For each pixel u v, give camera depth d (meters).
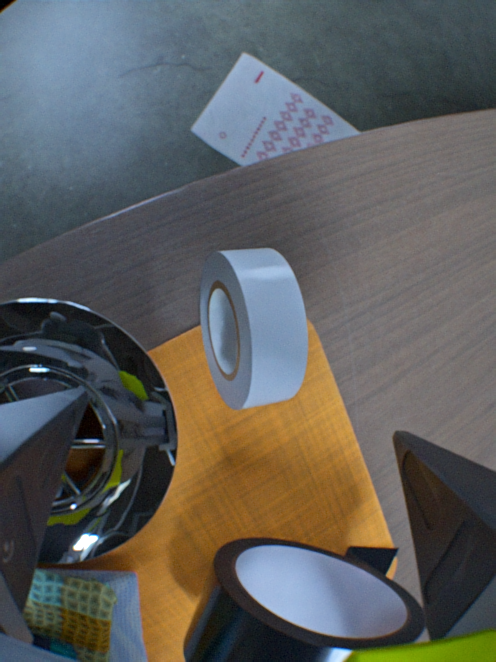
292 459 0.209
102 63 0.903
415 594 0.263
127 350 0.129
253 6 1.035
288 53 1.094
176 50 0.972
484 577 0.063
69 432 0.098
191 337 0.185
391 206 0.222
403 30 1.251
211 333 0.174
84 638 0.152
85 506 0.127
